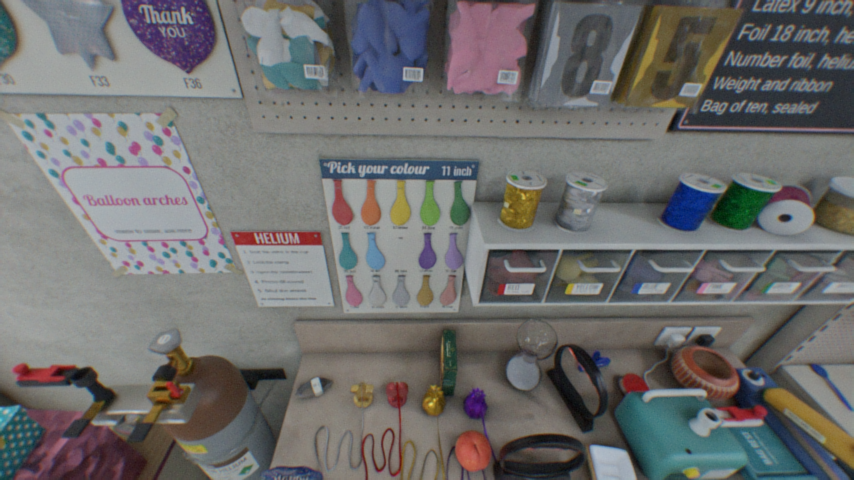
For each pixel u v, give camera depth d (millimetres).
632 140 682
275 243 801
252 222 768
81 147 649
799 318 1021
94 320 946
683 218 660
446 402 929
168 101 607
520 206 630
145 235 777
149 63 562
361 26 476
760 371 950
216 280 871
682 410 802
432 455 822
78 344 1006
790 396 860
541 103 545
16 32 530
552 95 538
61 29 523
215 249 809
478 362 1033
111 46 545
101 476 996
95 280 857
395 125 629
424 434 860
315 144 664
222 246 804
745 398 926
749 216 661
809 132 671
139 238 782
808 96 628
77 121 620
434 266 858
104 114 615
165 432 1247
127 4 509
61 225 755
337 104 603
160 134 640
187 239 788
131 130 633
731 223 680
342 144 666
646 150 697
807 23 556
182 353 811
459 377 991
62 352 1026
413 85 588
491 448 836
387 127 631
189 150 662
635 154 701
